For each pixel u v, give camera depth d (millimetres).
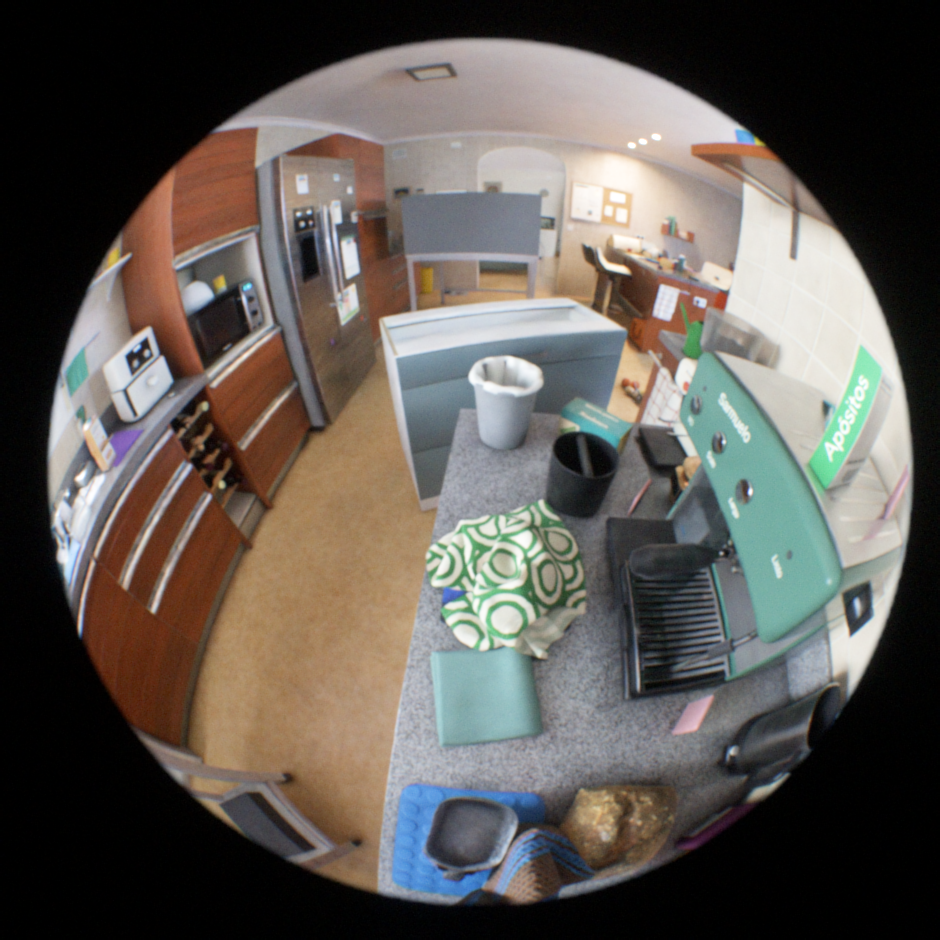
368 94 1073
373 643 1148
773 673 291
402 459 1883
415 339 1373
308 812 578
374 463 1860
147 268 599
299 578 1328
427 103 1538
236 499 1492
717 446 251
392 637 1171
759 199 298
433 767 270
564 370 1317
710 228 3130
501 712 315
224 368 1133
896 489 93
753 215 349
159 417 795
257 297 1321
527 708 313
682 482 507
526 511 532
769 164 110
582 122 1887
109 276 431
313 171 1096
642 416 1451
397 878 124
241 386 1268
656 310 2632
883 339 112
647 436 648
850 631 106
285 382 1629
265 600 1231
